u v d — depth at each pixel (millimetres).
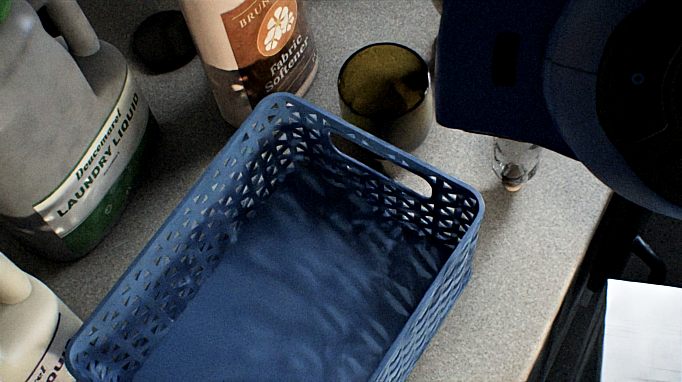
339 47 919
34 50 683
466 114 415
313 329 788
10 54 663
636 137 267
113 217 843
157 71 928
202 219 764
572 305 1428
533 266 800
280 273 813
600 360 897
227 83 809
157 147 882
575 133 300
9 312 689
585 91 281
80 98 734
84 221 807
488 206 829
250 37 762
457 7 410
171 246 743
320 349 780
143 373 786
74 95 725
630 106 267
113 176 818
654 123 264
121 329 737
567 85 299
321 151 808
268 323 794
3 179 708
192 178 871
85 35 772
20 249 855
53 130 717
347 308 793
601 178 303
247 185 803
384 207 821
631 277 1736
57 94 705
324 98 895
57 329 702
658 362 885
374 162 859
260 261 820
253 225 836
